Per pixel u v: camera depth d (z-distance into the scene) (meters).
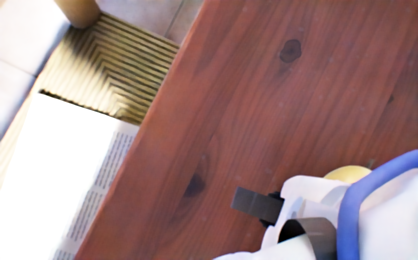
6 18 1.406
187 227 0.591
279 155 0.599
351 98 0.605
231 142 0.601
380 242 0.273
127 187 0.597
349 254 0.261
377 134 0.600
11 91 1.385
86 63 0.922
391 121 0.602
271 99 0.606
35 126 0.897
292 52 0.611
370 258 0.270
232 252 0.588
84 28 0.930
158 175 0.598
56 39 1.398
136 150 0.601
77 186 0.885
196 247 0.589
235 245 0.589
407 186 0.320
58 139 0.894
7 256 0.874
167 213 0.593
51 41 1.398
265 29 0.615
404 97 0.604
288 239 0.321
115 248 0.590
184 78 0.610
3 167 0.905
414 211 0.279
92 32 0.927
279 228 0.449
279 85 0.607
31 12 1.407
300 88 0.607
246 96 0.607
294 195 0.447
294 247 0.285
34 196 0.884
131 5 1.406
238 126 0.603
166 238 0.590
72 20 0.910
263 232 0.590
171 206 0.594
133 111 0.909
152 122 0.604
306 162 0.598
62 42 0.931
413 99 0.604
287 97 0.606
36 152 0.892
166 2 1.406
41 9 1.407
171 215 0.593
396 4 0.616
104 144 0.892
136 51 0.923
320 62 0.610
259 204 0.485
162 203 0.595
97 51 0.921
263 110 0.605
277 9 0.617
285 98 0.606
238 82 0.608
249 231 0.590
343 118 0.603
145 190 0.596
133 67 0.919
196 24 0.617
